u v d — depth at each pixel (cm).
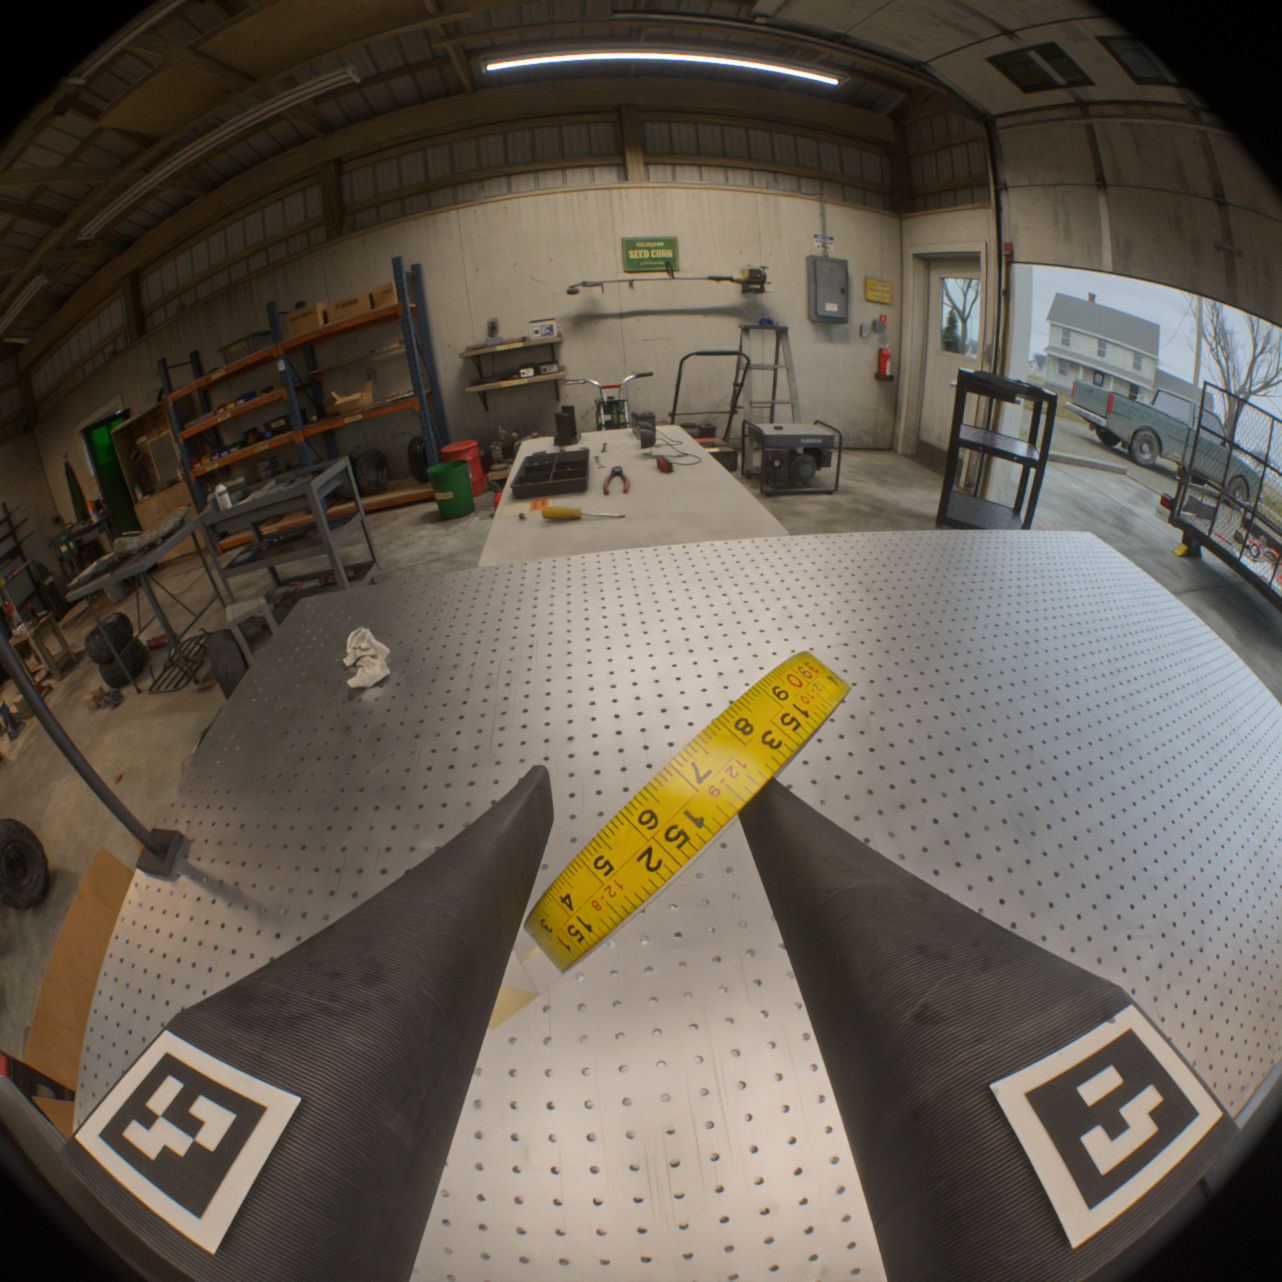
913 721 48.4
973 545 82.3
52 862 100.6
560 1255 13.9
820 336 360.5
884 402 399.3
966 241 225.5
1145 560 237.0
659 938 33.6
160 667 215.4
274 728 55.0
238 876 37.2
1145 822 30.8
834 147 253.1
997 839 35.2
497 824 6.8
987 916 29.8
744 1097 23.0
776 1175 17.9
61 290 172.6
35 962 62.1
